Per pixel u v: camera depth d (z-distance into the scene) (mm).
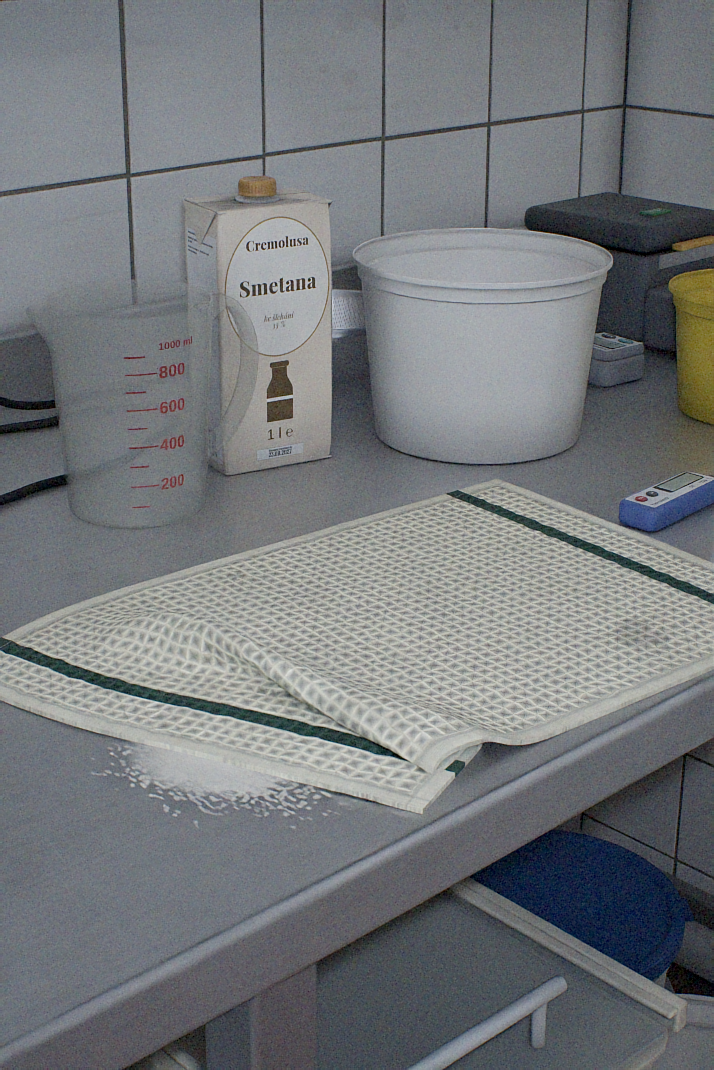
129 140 1382
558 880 1802
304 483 1186
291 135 1501
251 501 1152
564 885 1793
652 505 1096
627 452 1250
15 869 726
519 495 1153
